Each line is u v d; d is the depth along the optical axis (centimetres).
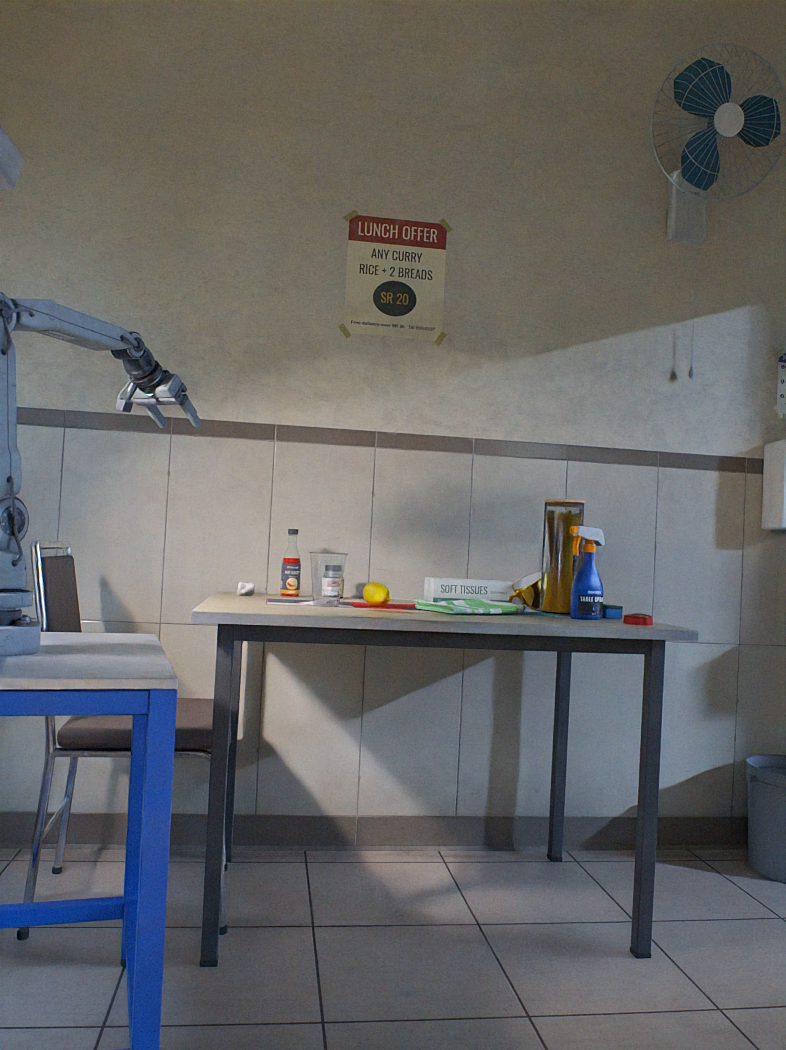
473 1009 160.4
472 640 180.9
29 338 234.9
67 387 236.0
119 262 238.7
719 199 247.3
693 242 260.6
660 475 259.9
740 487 263.5
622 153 260.4
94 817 234.6
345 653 245.3
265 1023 152.1
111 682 116.5
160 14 241.7
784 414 266.1
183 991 161.5
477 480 251.8
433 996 164.6
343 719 244.8
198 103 242.7
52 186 236.6
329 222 247.3
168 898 203.9
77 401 236.3
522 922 200.5
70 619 202.9
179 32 242.4
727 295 264.3
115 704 116.9
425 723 248.1
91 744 181.0
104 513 236.7
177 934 185.3
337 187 247.8
